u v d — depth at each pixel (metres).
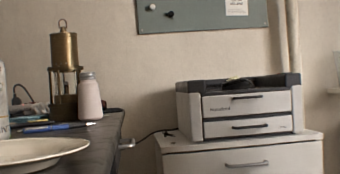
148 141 1.616
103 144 0.501
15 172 0.330
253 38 1.629
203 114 1.217
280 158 1.226
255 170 1.222
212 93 1.221
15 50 1.565
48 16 1.569
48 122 0.864
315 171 1.236
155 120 1.614
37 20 1.567
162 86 1.611
